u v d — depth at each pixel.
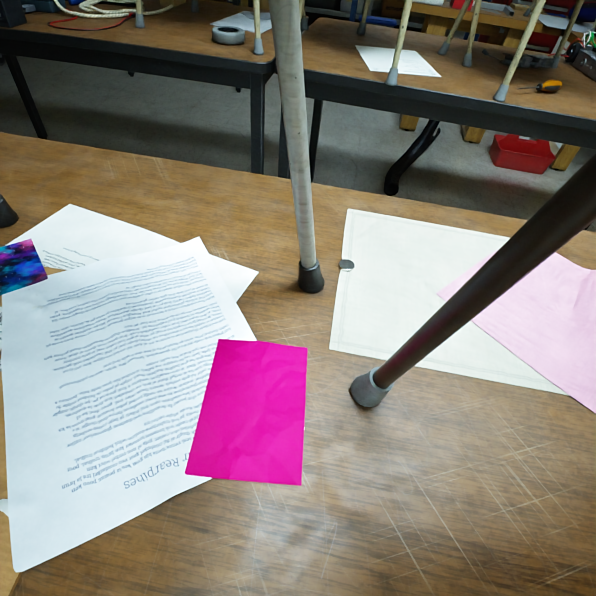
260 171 1.270
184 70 1.079
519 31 2.109
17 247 0.424
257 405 0.319
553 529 0.272
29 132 2.143
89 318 0.359
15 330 0.341
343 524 0.263
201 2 1.510
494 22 2.064
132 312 0.367
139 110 2.485
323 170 2.133
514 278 0.171
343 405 0.327
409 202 0.571
